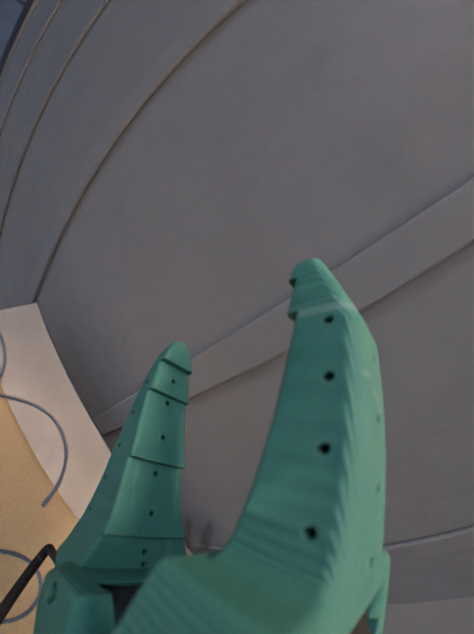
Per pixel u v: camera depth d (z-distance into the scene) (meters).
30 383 0.245
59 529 0.181
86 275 0.304
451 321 0.130
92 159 0.249
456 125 0.096
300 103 0.142
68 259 0.321
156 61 0.178
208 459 0.268
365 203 0.143
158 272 0.240
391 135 0.121
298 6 0.112
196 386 0.239
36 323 0.286
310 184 0.158
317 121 0.142
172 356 0.075
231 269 0.203
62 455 0.232
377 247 0.141
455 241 0.114
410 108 0.108
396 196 0.132
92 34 0.218
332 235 0.160
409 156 0.120
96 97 0.237
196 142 0.190
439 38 0.078
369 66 0.110
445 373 0.137
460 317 0.126
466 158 0.100
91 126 0.250
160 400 0.068
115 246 0.264
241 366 0.210
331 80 0.126
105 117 0.235
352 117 0.129
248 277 0.197
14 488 0.172
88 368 0.352
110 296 0.286
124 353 0.295
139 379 0.292
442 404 0.141
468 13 0.058
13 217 0.427
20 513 0.162
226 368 0.218
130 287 0.264
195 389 0.241
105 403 0.351
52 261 0.350
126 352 0.293
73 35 0.239
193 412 0.260
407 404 0.155
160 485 0.055
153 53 0.184
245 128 0.167
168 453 0.060
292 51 0.130
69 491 0.214
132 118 0.214
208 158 0.189
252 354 0.202
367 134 0.129
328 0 0.100
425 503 0.155
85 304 0.318
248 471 0.243
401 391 0.156
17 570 0.126
